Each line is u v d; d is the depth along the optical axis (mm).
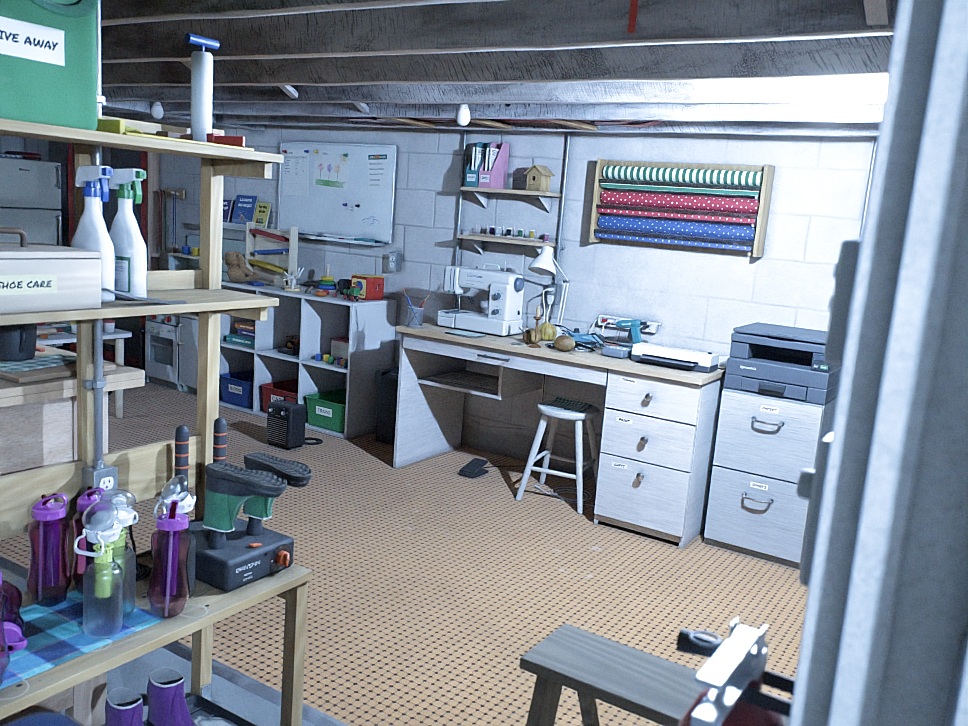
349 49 2314
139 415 5086
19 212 6349
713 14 1794
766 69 2187
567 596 3116
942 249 551
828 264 3806
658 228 4112
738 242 3897
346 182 5203
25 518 1842
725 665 723
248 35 2506
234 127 5473
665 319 4234
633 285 4304
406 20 2208
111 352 6488
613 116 3380
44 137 1646
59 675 1584
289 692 2126
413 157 4938
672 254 4180
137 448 2052
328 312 5170
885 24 1627
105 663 1640
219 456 2131
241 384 5359
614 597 3138
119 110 4986
